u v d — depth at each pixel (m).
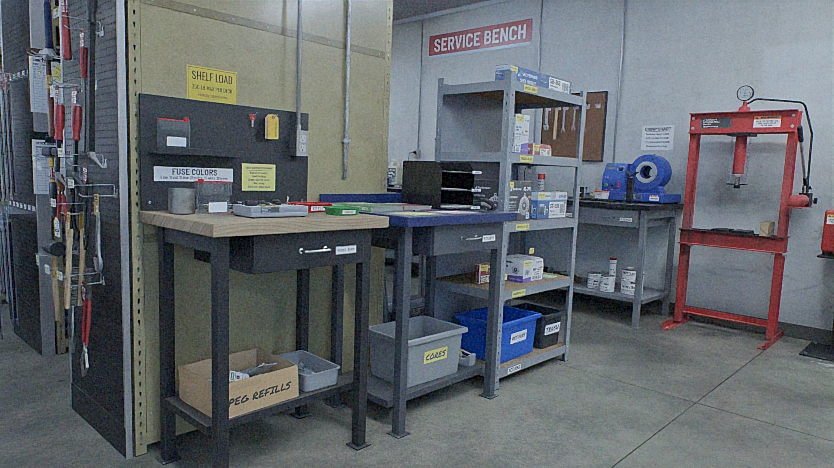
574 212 3.360
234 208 1.957
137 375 2.097
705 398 2.916
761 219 4.249
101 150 2.104
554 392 2.920
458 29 6.060
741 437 2.482
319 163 2.582
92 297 2.259
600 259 5.124
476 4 5.862
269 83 2.359
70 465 2.048
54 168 2.267
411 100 6.575
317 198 2.594
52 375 2.891
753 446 2.401
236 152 2.169
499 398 2.814
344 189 2.700
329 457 2.175
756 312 4.306
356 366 2.232
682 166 4.606
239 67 2.257
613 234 5.029
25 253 3.282
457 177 2.956
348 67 2.616
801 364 3.534
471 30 5.938
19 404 2.537
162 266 2.015
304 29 2.453
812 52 3.981
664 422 2.607
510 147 2.790
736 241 4.073
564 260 5.367
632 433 2.481
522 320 3.079
